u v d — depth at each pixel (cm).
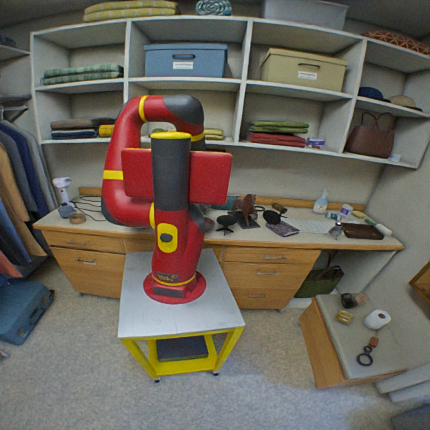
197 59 77.6
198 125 63.6
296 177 139.3
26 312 111.5
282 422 72.0
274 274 115.8
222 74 81.4
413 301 90.1
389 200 123.6
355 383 79.6
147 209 59.0
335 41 72.6
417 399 72.0
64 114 110.8
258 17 81.4
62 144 130.2
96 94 110.7
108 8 58.9
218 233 110.6
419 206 98.6
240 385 95.3
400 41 62.9
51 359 97.2
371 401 77.4
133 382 92.6
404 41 62.2
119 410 74.8
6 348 96.0
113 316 138.6
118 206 59.9
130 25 65.7
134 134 60.6
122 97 112.2
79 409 71.2
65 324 124.9
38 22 78.8
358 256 144.9
